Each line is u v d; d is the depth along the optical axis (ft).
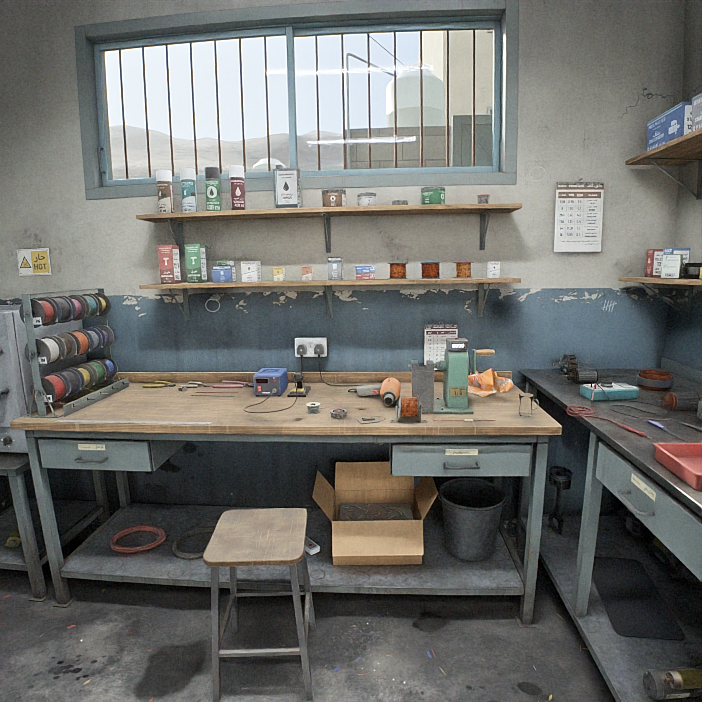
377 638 5.352
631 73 6.007
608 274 6.526
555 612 5.659
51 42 6.405
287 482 7.441
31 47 6.433
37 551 5.923
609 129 6.164
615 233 6.415
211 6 6.193
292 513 5.079
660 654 4.263
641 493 3.574
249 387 6.799
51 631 5.392
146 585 6.315
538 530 5.212
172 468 7.529
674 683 3.594
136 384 7.086
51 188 6.808
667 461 3.300
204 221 6.758
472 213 6.470
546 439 5.007
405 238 6.622
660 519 3.303
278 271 6.435
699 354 5.876
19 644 5.156
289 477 7.423
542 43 6.017
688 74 5.851
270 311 6.943
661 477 3.204
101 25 6.310
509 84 6.135
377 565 5.899
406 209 5.981
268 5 6.148
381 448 7.231
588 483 4.621
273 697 4.564
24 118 6.635
